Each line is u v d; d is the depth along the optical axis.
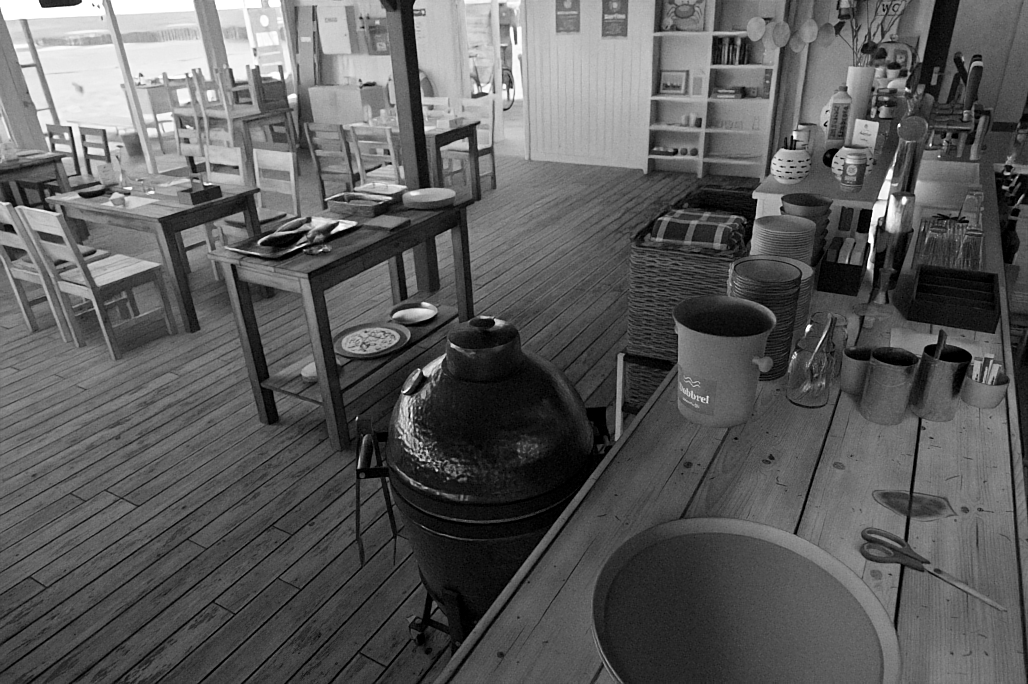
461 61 8.577
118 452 3.240
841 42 6.403
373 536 2.656
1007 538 1.133
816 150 2.782
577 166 8.103
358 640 2.226
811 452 1.362
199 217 4.294
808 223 2.015
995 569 1.076
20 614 2.384
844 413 1.479
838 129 2.697
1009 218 2.519
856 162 2.160
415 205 3.476
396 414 1.566
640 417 1.499
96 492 2.976
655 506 1.241
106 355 4.165
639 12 7.188
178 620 2.331
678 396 1.503
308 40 9.352
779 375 1.587
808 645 0.948
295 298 4.841
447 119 6.368
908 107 2.107
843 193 2.210
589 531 1.191
